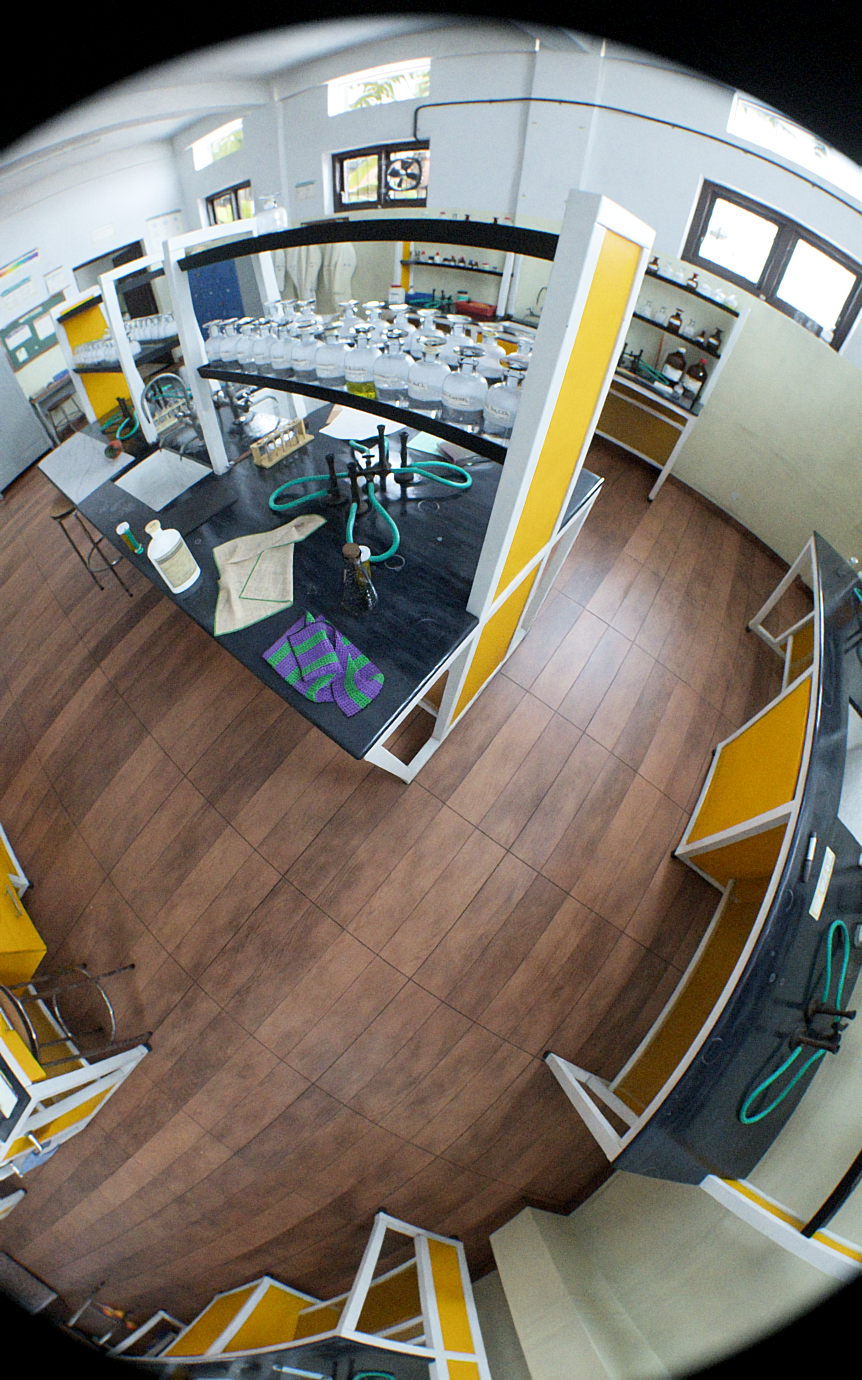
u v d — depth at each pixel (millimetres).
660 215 706
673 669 1756
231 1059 1084
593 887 1388
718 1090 456
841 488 1353
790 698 1039
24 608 1824
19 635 1744
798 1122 405
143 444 1149
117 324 634
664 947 1288
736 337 1069
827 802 697
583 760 1574
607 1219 594
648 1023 1167
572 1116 1020
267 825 1440
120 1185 657
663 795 1525
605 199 131
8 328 1176
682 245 838
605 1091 907
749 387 1374
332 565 876
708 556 2106
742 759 1246
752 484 1895
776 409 1349
